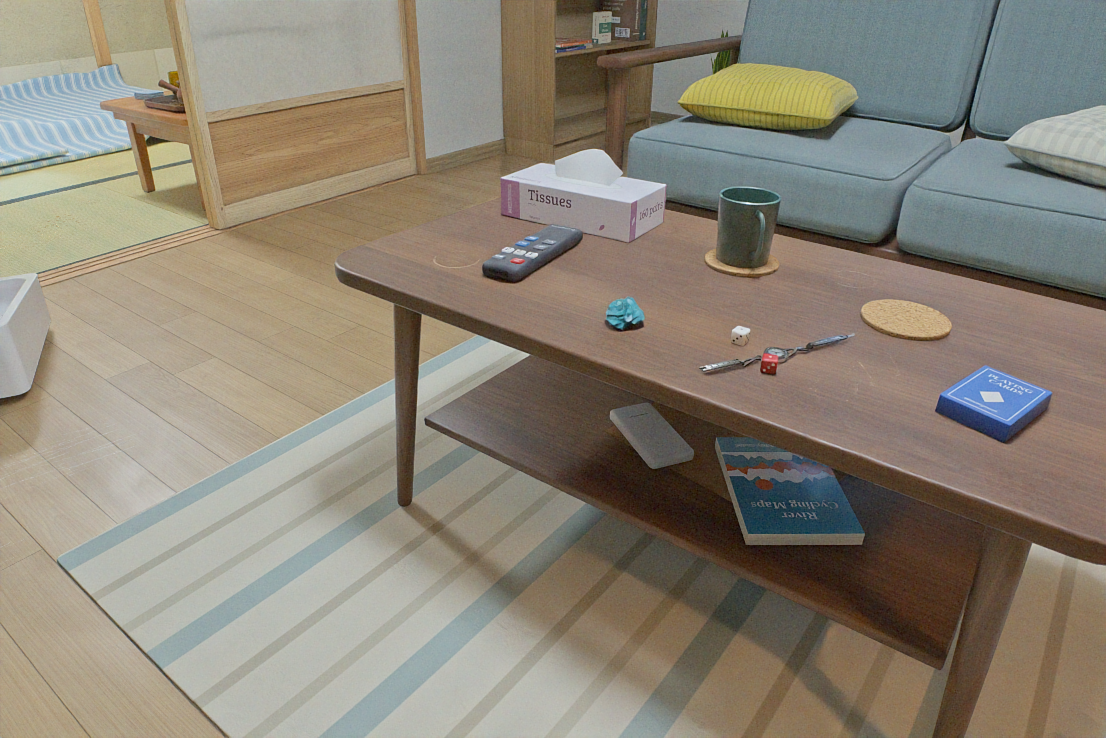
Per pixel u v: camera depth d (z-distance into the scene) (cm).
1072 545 54.7
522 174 117.7
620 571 107.5
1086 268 131.4
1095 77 165.2
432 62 282.8
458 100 299.7
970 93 184.9
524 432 109.0
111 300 189.8
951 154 163.6
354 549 110.8
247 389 151.7
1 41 386.9
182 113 239.0
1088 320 87.0
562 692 89.6
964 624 68.5
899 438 65.1
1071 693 88.9
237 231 236.7
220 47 218.2
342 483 124.5
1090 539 53.9
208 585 103.9
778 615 100.4
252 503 119.7
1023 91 174.4
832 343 81.0
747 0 338.7
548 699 88.7
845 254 105.1
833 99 170.0
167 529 113.9
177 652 93.7
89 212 254.7
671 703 88.3
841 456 64.0
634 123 360.4
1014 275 140.4
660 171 177.4
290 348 167.4
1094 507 56.9
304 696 88.5
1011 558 63.1
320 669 92.0
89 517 116.7
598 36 331.2
